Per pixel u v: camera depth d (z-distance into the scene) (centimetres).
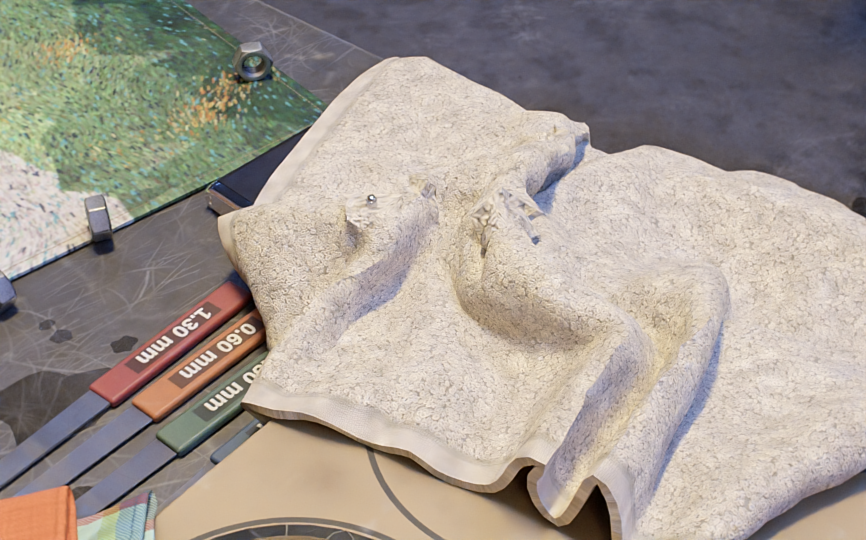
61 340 60.9
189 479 55.2
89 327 61.7
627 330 51.8
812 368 54.4
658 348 55.3
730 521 47.4
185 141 71.6
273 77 75.9
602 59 242.2
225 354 59.7
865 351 59.2
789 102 232.1
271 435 52.8
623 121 228.5
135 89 75.2
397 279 58.5
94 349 60.7
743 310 61.3
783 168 218.4
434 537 49.1
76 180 69.2
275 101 74.2
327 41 79.2
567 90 235.2
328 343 55.6
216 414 57.1
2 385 59.1
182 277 64.2
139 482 55.1
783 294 61.1
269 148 71.0
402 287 58.4
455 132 68.6
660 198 64.9
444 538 49.1
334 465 51.7
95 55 77.7
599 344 52.4
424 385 53.0
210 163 70.1
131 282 64.0
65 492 50.8
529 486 48.7
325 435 52.8
